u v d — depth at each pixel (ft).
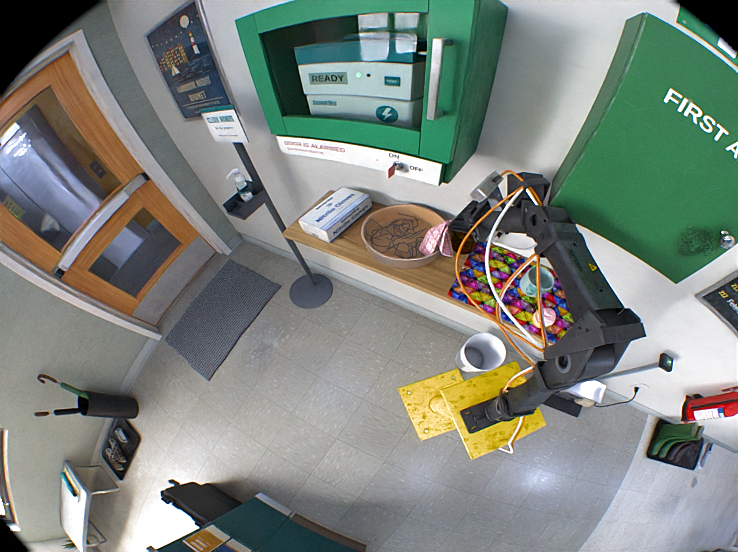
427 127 1.074
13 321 1.343
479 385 2.081
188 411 4.407
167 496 2.352
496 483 3.801
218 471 3.860
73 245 2.415
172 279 5.224
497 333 4.505
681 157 0.543
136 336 4.434
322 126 1.313
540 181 1.209
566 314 2.180
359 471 4.014
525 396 1.361
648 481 3.200
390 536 3.359
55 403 2.308
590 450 3.892
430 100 0.827
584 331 0.828
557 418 4.296
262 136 2.403
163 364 4.858
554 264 1.064
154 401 4.441
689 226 0.788
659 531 2.173
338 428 4.386
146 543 2.420
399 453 4.168
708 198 0.575
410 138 1.186
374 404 4.587
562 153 1.306
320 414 4.500
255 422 4.393
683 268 1.011
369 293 5.587
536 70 0.836
